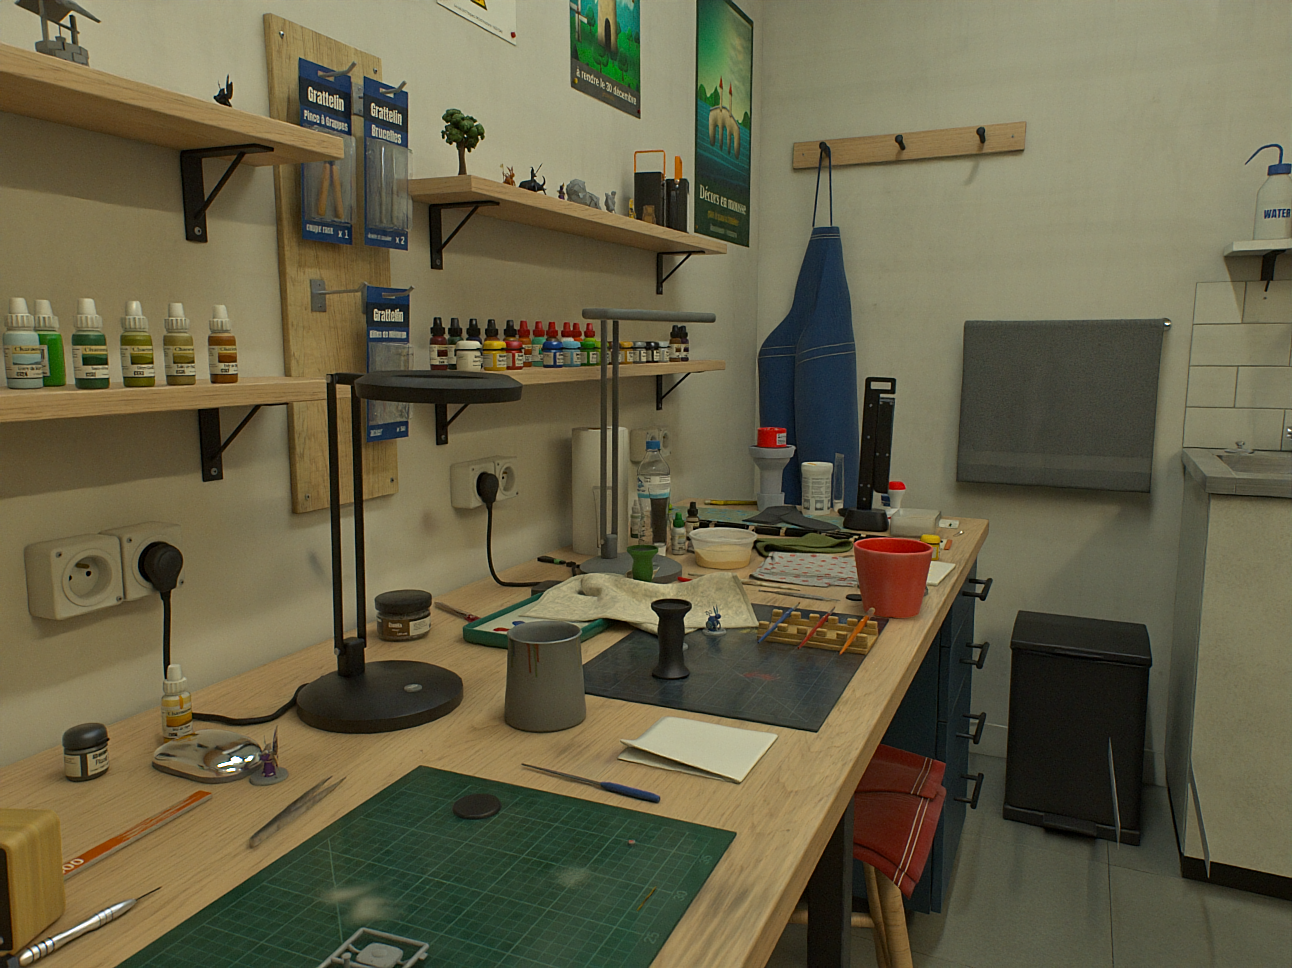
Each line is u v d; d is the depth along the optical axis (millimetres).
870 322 2681
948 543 1821
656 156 2108
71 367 928
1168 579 2456
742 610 1323
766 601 1426
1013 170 2485
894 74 2576
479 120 1503
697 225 2345
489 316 1557
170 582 973
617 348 1569
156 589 971
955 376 2606
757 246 2776
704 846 731
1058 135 2434
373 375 893
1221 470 1979
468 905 656
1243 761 1958
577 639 963
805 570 1583
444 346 1362
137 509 1000
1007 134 2465
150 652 1024
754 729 957
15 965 594
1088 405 2420
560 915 645
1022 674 2275
